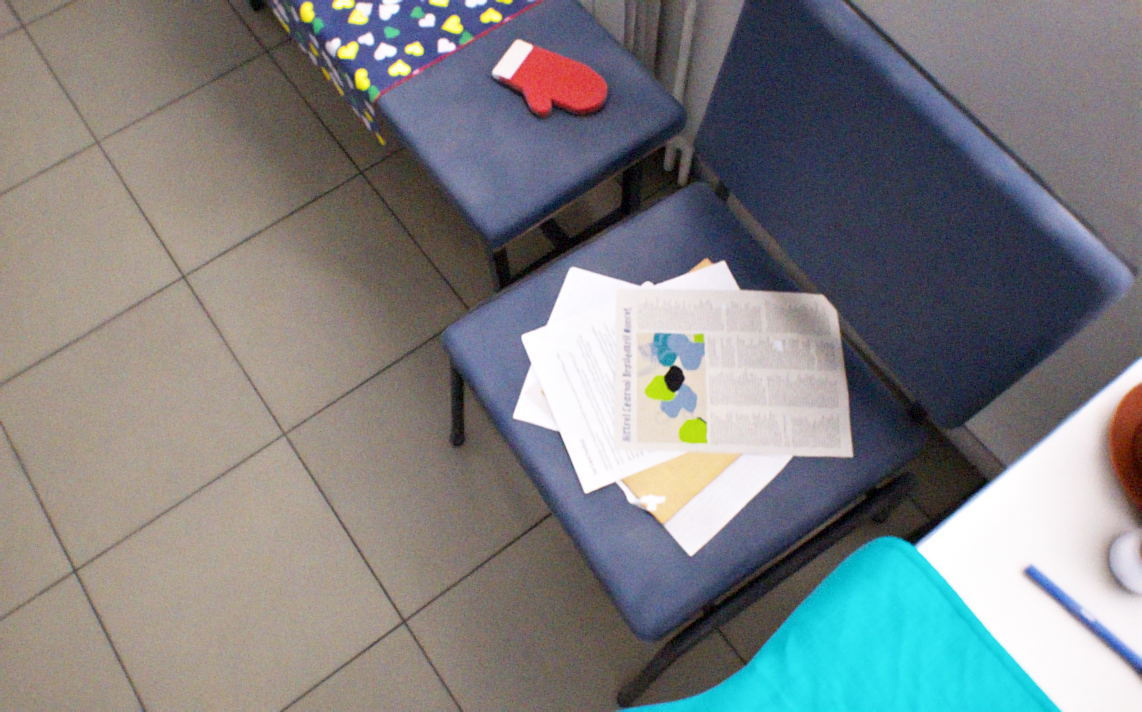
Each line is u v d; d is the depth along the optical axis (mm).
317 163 1754
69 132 1798
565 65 1262
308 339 1597
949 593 671
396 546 1441
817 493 985
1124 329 1037
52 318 1625
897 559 688
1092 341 1092
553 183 1197
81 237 1695
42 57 1880
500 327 1077
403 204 1710
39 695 1359
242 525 1460
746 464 999
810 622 675
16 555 1448
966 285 816
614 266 1108
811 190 936
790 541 972
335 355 1583
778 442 1007
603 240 1126
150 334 1607
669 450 1004
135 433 1530
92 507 1478
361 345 1589
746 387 1029
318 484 1486
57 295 1644
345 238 1682
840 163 882
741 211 1638
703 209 1140
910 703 644
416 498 1473
